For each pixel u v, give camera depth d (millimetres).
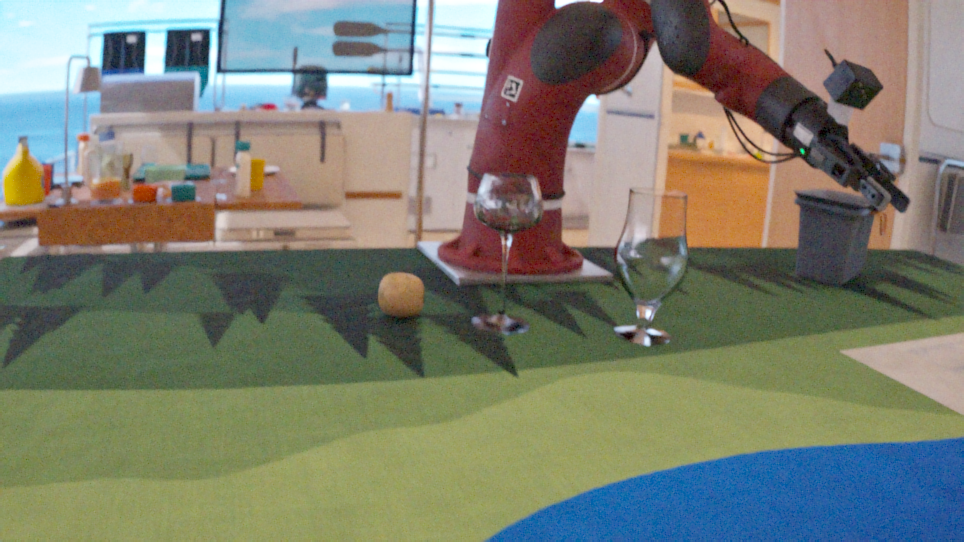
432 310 805
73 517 350
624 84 1031
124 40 4680
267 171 2528
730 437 520
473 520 402
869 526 386
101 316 699
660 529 397
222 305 771
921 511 396
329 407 540
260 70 3339
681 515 412
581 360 675
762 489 441
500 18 935
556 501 427
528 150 931
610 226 3947
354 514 399
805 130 771
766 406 579
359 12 3398
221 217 3214
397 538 379
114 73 4721
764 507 418
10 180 1726
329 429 504
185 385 553
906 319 875
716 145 3885
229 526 371
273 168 2658
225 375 582
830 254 1032
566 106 916
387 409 545
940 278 1180
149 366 583
